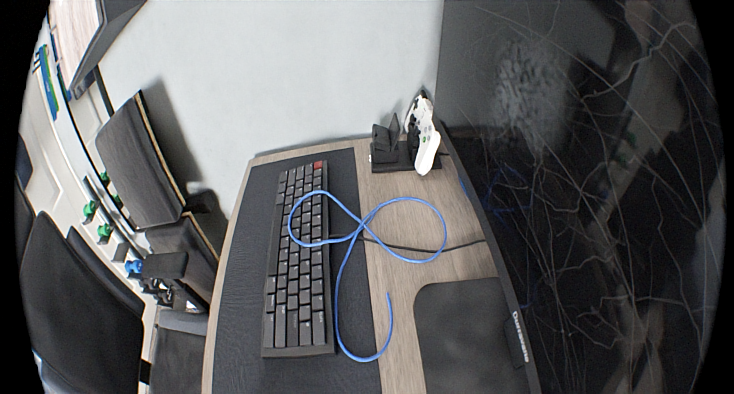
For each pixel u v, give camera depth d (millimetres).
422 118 400
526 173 127
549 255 106
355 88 454
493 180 173
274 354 236
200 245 488
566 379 75
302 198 364
